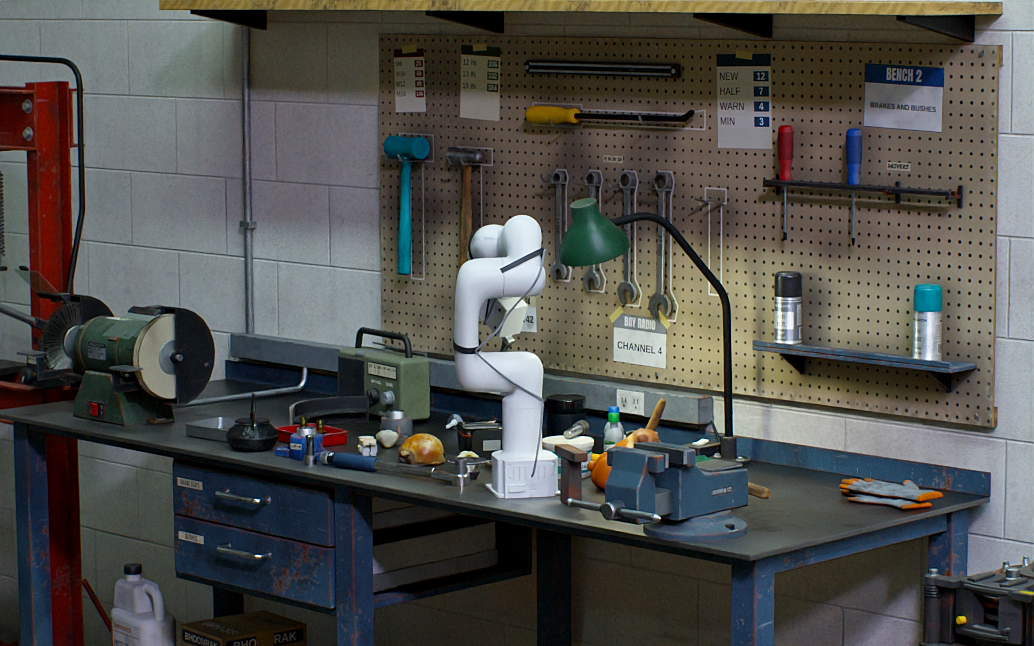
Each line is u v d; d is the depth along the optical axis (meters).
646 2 5.675
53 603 7.125
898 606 5.681
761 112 5.794
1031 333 5.384
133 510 7.525
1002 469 5.463
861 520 5.240
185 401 6.379
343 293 6.823
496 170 6.373
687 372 6.011
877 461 5.653
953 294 5.485
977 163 5.414
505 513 5.377
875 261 5.617
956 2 5.248
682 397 5.988
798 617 5.876
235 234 7.101
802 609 5.866
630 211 6.087
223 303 7.162
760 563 5.009
